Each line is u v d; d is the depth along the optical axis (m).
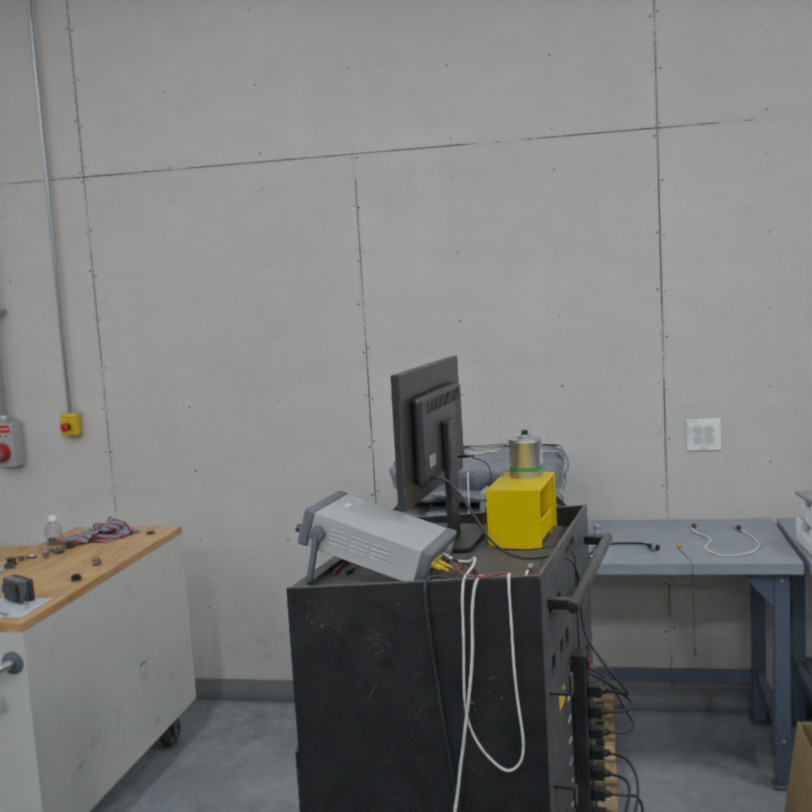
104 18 4.197
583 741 2.467
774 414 3.897
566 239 3.959
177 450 4.394
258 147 4.145
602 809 2.499
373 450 4.224
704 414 3.947
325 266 4.159
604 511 4.073
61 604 3.152
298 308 4.204
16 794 3.020
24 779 3.008
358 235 4.115
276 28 4.066
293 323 4.217
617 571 3.430
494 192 3.988
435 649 2.220
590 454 4.053
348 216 4.112
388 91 4.014
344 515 2.350
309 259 4.168
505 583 2.144
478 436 4.131
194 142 4.194
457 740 2.233
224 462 4.359
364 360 4.180
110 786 3.425
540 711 2.159
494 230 4.007
